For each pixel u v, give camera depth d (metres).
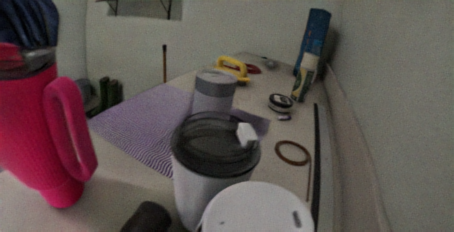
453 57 0.152
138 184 0.271
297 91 0.624
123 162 0.302
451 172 0.123
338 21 0.924
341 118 0.478
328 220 0.254
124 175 0.279
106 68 1.934
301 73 0.596
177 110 0.473
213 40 1.312
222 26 1.241
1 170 0.983
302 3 0.971
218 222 0.110
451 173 0.122
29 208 0.176
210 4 1.201
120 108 0.438
